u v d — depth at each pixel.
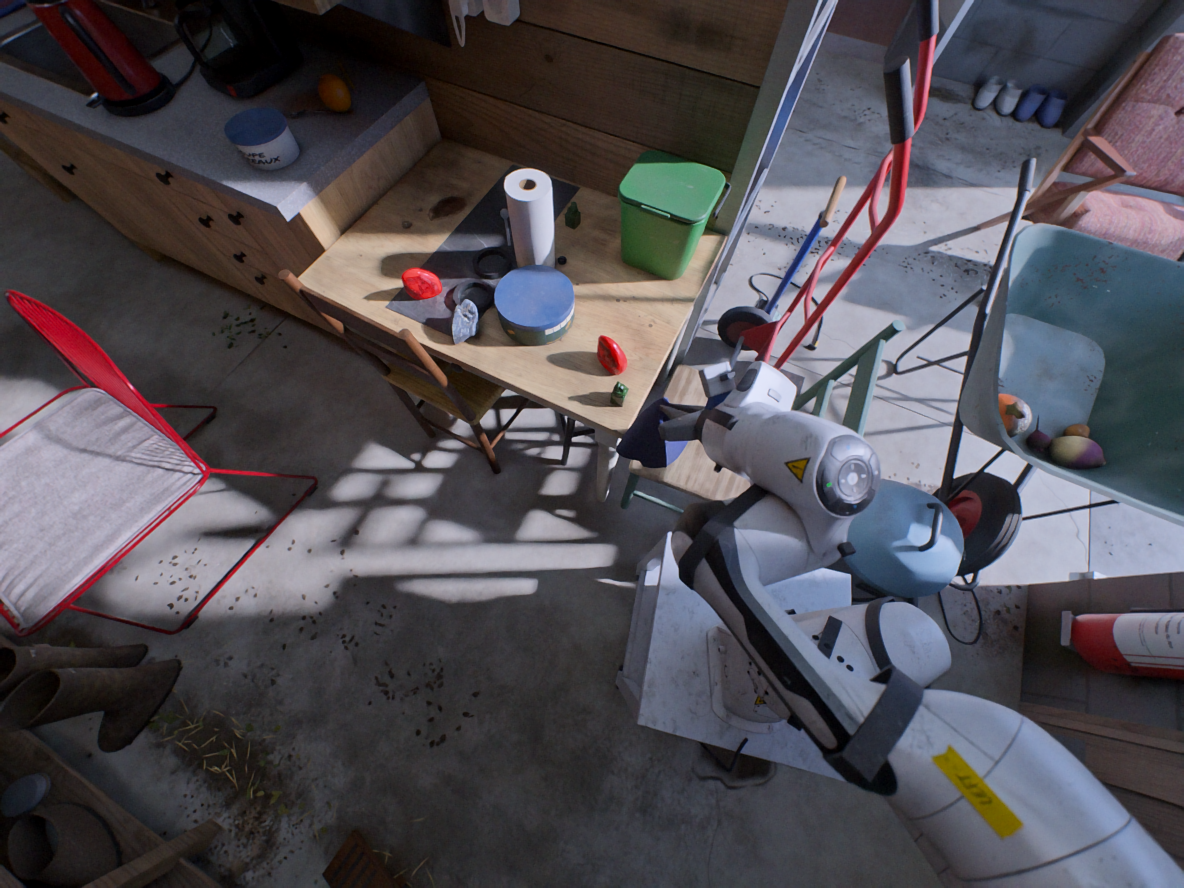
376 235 1.155
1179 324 1.283
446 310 1.050
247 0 1.056
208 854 1.202
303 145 1.074
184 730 1.319
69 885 1.034
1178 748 0.991
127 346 1.900
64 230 2.188
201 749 1.300
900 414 1.795
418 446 1.716
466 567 1.526
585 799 1.260
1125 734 1.090
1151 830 0.983
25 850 1.059
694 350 1.919
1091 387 1.383
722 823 1.240
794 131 2.580
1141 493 1.136
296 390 1.816
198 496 1.624
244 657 1.404
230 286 2.046
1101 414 1.344
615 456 1.166
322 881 1.181
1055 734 1.235
